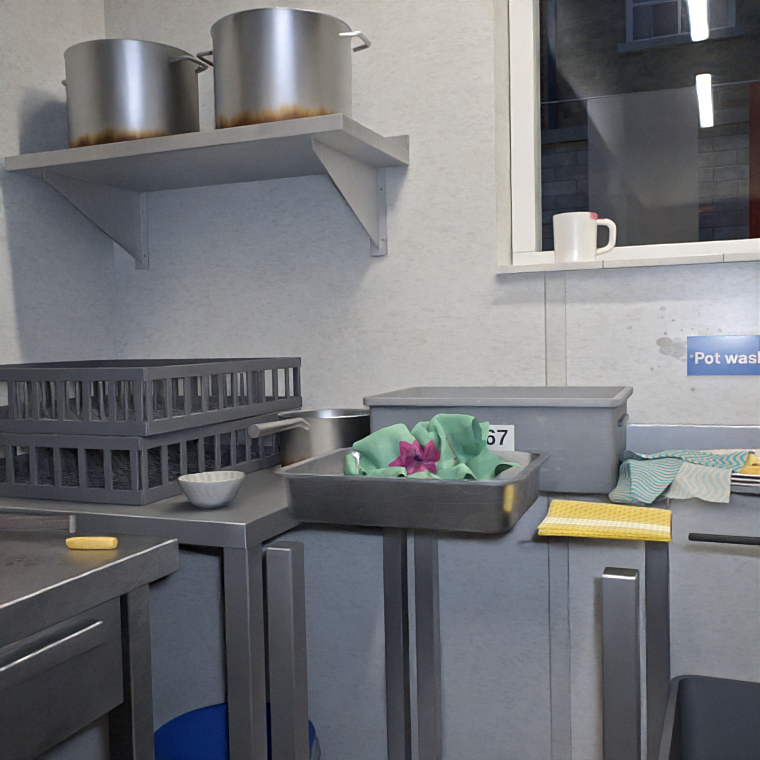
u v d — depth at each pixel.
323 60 1.488
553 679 1.624
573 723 1.614
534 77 1.705
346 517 1.067
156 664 1.974
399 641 1.660
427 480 1.011
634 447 1.522
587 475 1.239
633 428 1.521
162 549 0.994
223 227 1.843
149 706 1.019
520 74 1.704
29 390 1.675
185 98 1.661
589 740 1.604
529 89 1.699
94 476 1.457
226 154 1.537
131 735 0.994
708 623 1.513
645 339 1.526
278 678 1.111
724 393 1.482
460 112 1.631
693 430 1.484
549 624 1.621
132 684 0.991
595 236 1.592
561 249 1.592
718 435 1.469
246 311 1.833
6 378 1.314
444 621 1.700
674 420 1.515
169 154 1.528
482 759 1.686
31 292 1.724
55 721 0.874
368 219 1.650
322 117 1.387
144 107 1.600
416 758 1.740
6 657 0.803
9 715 0.818
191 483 1.170
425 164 1.663
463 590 1.682
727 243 1.577
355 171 1.592
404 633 1.667
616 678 0.947
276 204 1.791
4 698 0.812
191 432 1.337
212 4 1.823
